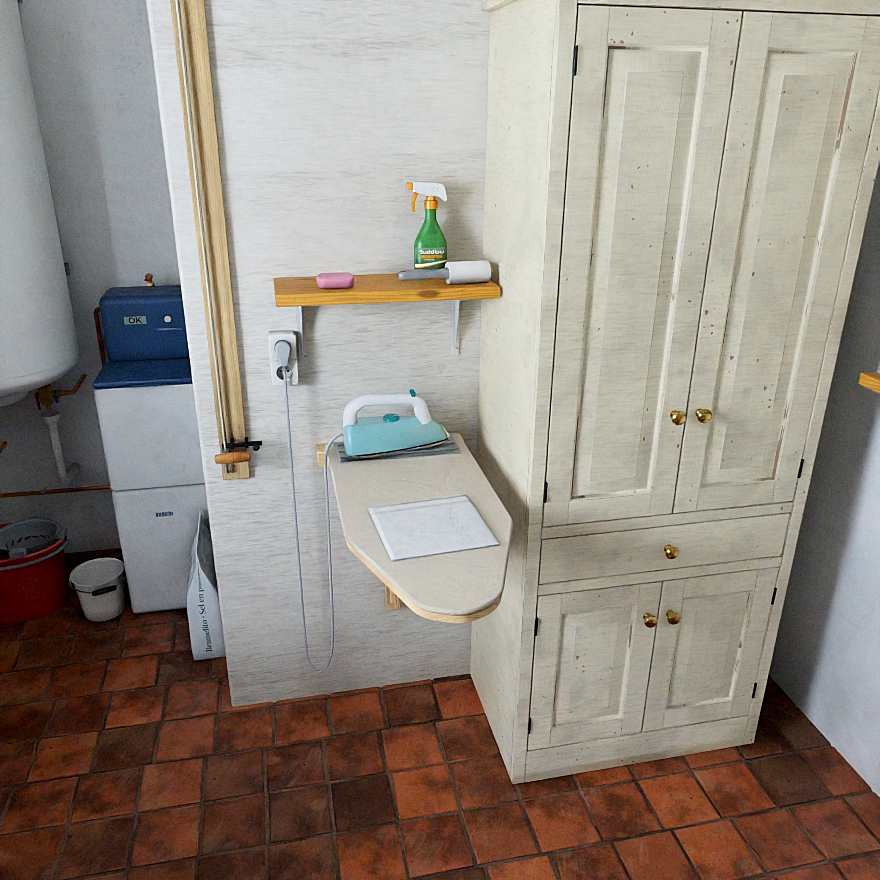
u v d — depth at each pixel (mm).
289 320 1959
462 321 2058
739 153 1562
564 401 1692
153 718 2324
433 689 2459
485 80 1841
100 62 2554
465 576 1456
